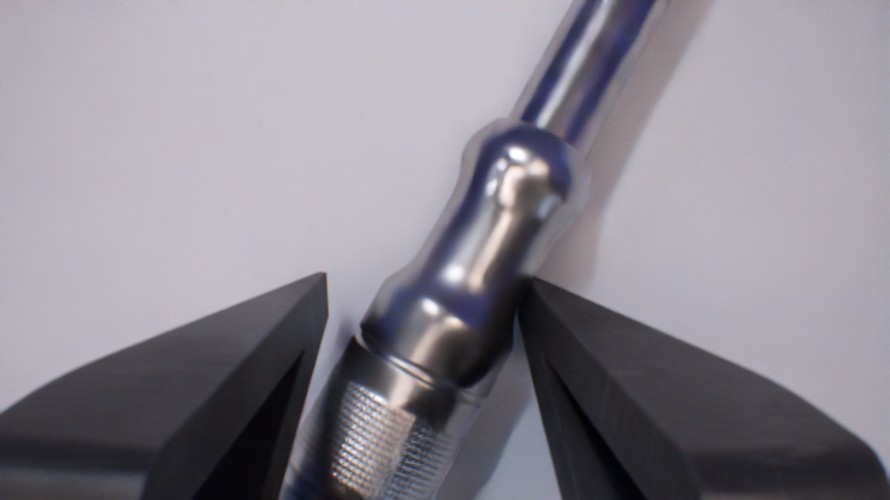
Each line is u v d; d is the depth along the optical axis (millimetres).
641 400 86
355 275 155
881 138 149
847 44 151
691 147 152
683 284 149
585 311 120
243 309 117
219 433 90
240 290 157
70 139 165
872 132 149
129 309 159
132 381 88
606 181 153
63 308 160
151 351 98
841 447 74
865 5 152
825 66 151
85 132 164
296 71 161
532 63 157
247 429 118
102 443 73
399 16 161
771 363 146
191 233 159
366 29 161
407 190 156
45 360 159
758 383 90
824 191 148
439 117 157
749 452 74
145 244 160
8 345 161
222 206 160
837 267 147
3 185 165
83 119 165
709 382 91
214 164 161
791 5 153
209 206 160
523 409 149
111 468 71
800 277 147
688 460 73
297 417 128
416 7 161
